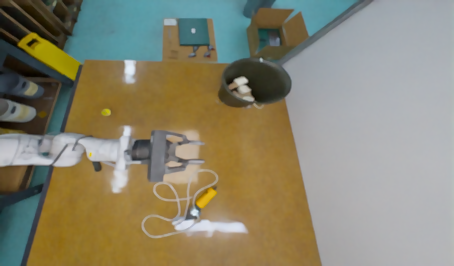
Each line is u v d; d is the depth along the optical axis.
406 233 0.408
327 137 0.628
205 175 0.737
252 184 0.726
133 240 0.649
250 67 0.738
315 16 2.093
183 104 0.858
